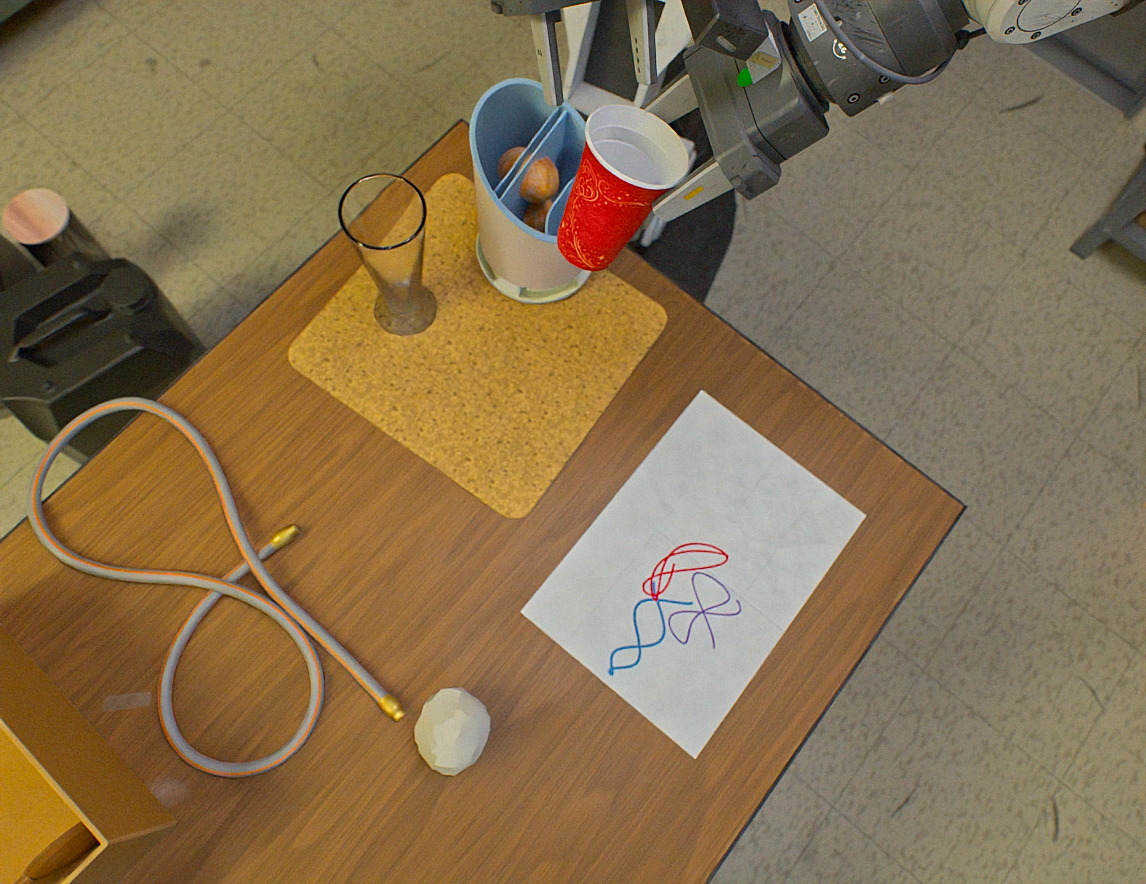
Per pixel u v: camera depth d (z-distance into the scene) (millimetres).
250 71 1918
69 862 703
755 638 833
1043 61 2077
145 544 821
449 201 954
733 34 504
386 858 753
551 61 576
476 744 747
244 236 1793
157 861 740
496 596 829
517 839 765
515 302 922
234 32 1947
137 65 1903
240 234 1794
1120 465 1769
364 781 771
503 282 900
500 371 896
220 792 760
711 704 811
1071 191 1970
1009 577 1680
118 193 1803
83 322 1338
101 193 1801
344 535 837
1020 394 1803
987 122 2014
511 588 832
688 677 817
